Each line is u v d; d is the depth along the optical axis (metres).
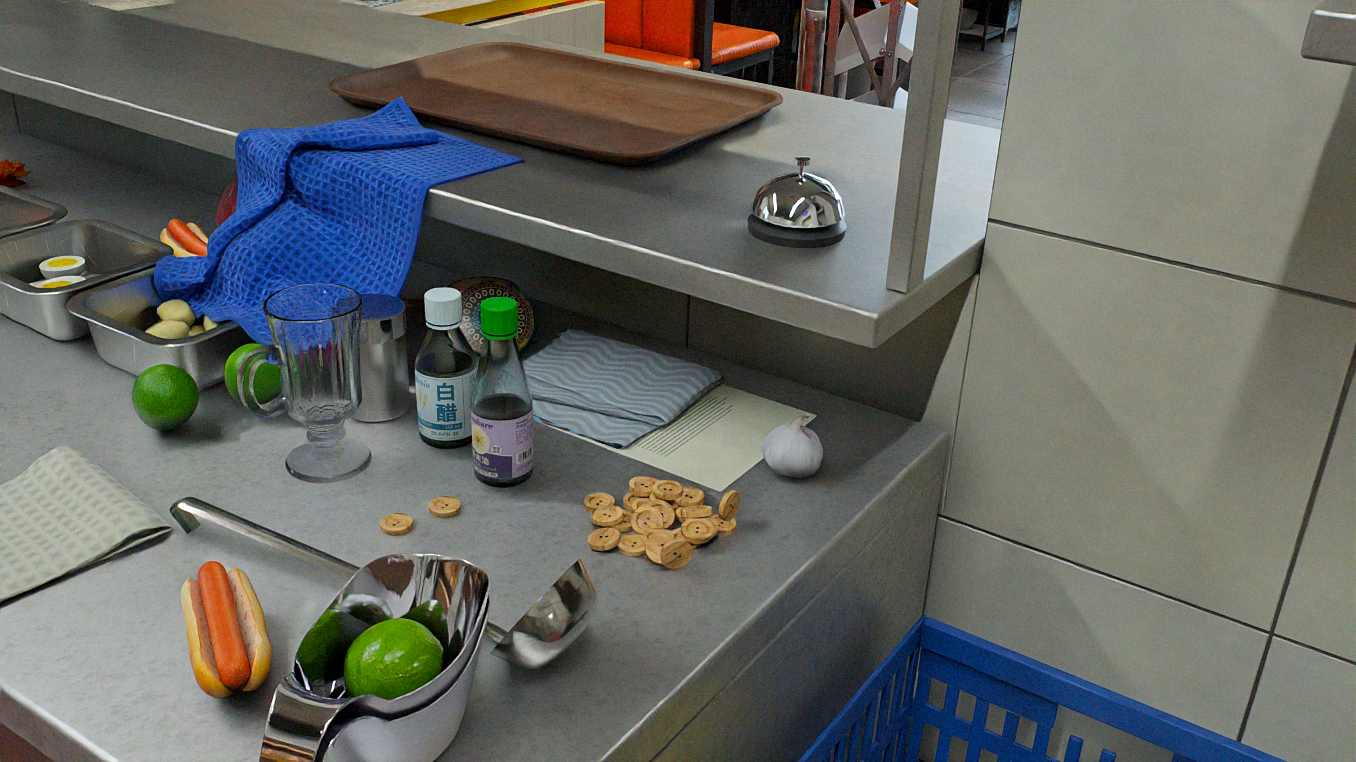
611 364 1.247
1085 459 1.120
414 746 0.741
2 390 1.172
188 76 1.503
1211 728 1.144
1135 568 1.130
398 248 1.206
